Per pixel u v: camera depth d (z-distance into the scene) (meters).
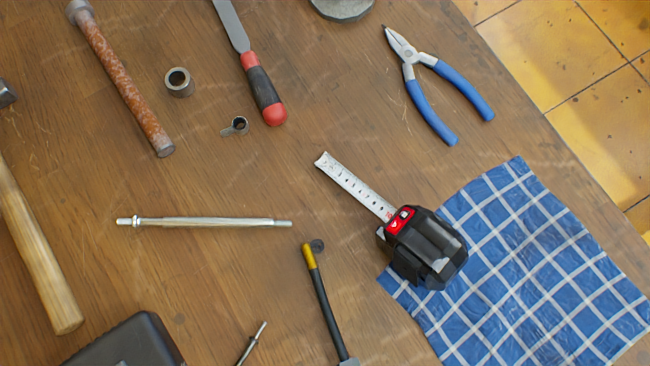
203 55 0.695
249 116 0.666
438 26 0.690
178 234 0.626
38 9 0.730
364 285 0.597
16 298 0.613
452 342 0.573
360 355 0.575
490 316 0.571
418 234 0.529
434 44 0.683
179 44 0.702
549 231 0.603
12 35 0.720
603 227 0.602
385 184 0.631
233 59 0.691
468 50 0.677
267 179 0.640
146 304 0.603
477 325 0.572
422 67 0.674
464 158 0.635
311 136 0.654
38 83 0.696
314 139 0.652
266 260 0.611
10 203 0.623
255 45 0.696
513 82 0.661
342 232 0.616
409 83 0.656
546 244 0.599
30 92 0.692
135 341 0.543
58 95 0.689
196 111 0.672
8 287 0.617
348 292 0.596
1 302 0.613
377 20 0.697
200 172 0.647
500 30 1.701
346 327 0.585
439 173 0.631
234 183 0.641
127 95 0.659
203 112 0.671
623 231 0.600
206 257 0.616
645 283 0.582
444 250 0.522
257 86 0.650
